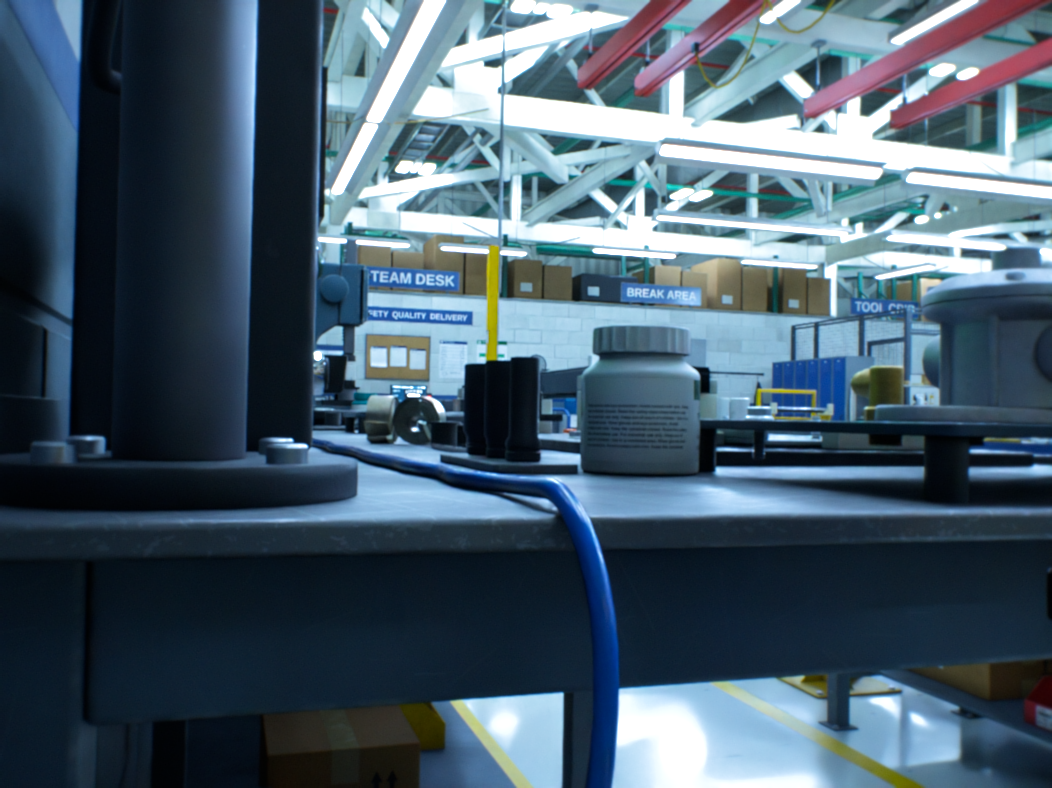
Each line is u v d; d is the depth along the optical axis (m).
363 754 1.657
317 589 0.337
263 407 0.593
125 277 0.362
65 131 0.774
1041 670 2.622
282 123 0.599
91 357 0.564
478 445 0.661
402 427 1.093
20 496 0.317
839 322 13.992
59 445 0.326
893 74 7.793
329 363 0.660
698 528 0.337
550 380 1.463
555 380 1.441
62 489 0.312
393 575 0.345
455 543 0.311
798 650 0.394
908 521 0.363
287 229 0.599
